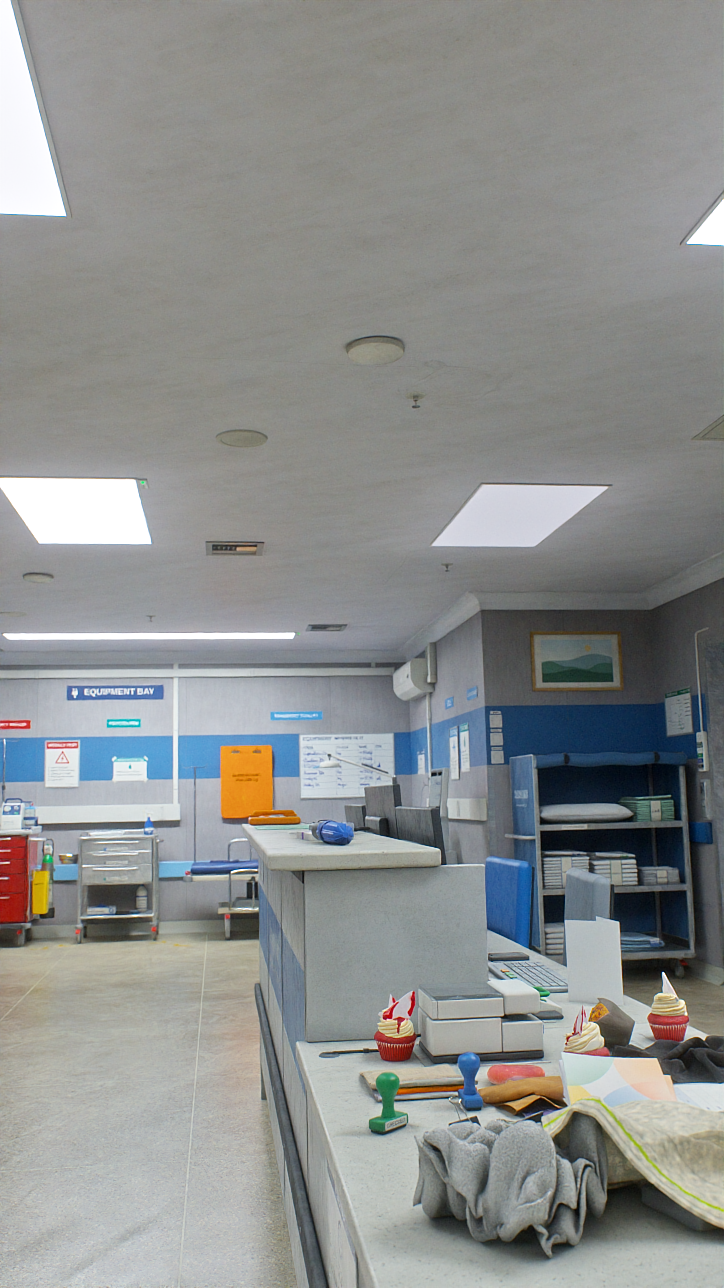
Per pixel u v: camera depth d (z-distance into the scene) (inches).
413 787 408.97
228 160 94.56
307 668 412.68
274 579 276.90
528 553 253.21
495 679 300.98
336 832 93.01
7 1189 134.59
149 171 95.94
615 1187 49.15
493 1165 44.46
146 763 401.49
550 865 272.60
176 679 406.33
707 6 76.96
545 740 300.24
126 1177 138.17
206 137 91.18
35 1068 196.10
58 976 299.77
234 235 107.26
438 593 301.14
